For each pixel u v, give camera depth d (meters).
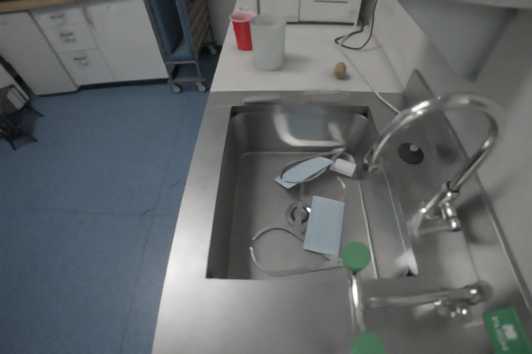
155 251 1.361
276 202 0.787
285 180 0.799
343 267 0.664
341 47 0.910
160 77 2.172
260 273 0.662
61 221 1.469
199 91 2.163
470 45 0.414
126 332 1.112
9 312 1.138
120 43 1.895
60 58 1.965
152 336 1.106
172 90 2.146
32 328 1.098
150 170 1.692
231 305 0.428
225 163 0.659
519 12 0.344
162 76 2.164
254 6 1.194
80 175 1.682
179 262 0.474
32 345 1.052
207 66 2.423
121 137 1.888
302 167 0.832
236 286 0.447
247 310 0.423
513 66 0.365
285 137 0.841
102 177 1.667
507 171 0.390
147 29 1.813
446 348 0.366
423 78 0.661
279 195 0.801
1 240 1.385
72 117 2.066
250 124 0.797
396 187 0.560
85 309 1.168
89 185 1.630
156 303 1.199
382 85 0.785
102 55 1.975
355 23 0.984
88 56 1.970
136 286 1.247
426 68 0.646
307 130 0.813
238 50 0.927
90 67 2.059
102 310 1.169
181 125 1.939
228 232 0.697
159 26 1.717
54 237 1.404
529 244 0.340
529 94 0.339
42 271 1.277
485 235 0.421
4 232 1.418
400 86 0.783
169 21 1.809
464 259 0.455
